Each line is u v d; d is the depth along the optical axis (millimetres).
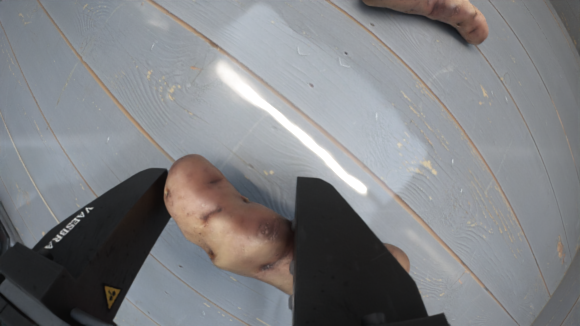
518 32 164
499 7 161
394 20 162
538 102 172
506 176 178
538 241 190
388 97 167
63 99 156
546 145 178
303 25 161
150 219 87
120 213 70
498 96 170
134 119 162
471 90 169
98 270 50
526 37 165
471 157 174
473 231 181
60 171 163
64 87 155
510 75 168
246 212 91
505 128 173
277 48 162
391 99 168
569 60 169
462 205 178
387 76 166
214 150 167
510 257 188
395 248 103
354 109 168
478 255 184
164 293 177
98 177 165
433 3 133
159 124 164
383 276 56
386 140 170
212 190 90
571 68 170
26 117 154
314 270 58
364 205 174
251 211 93
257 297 178
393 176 173
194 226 86
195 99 163
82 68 155
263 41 161
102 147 163
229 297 178
